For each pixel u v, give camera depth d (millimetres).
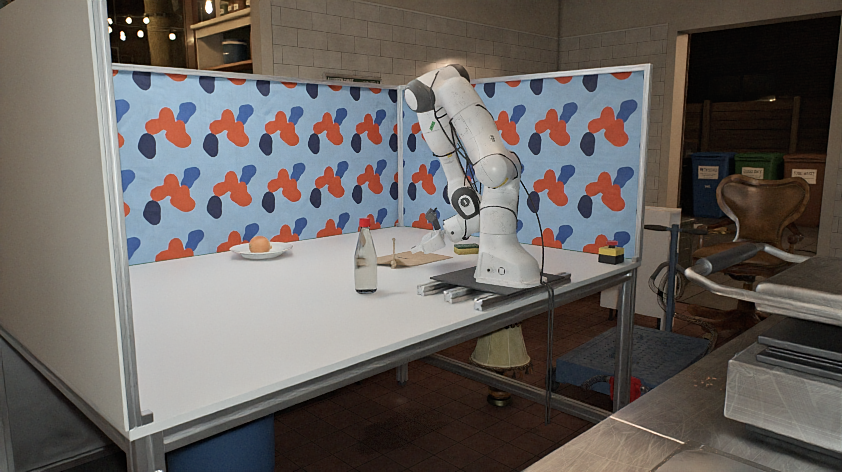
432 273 2069
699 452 785
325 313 1608
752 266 3600
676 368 2972
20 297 1364
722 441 829
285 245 2435
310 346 1356
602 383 2950
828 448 777
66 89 972
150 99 2193
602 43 4806
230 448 1936
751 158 8997
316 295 1789
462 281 1802
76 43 914
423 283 1804
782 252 1068
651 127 4597
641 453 798
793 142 9294
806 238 7724
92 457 2262
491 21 4478
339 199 2856
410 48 3958
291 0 3323
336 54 3566
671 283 3500
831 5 3709
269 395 1166
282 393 1187
